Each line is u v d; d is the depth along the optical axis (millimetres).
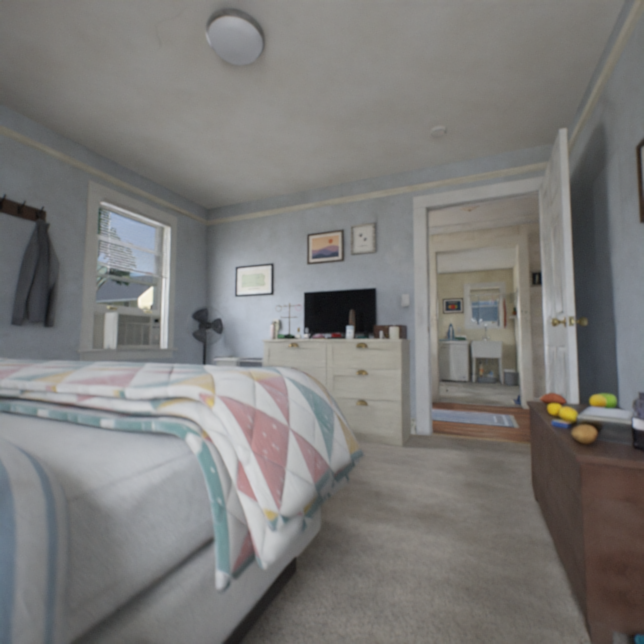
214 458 612
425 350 3107
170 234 3669
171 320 3654
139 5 1678
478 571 1239
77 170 2831
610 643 927
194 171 3303
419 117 2504
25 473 367
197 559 656
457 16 1729
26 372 994
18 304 2379
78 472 494
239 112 2455
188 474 608
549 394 1732
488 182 2997
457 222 4674
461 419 3689
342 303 3290
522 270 4440
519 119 2523
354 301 3244
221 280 4085
